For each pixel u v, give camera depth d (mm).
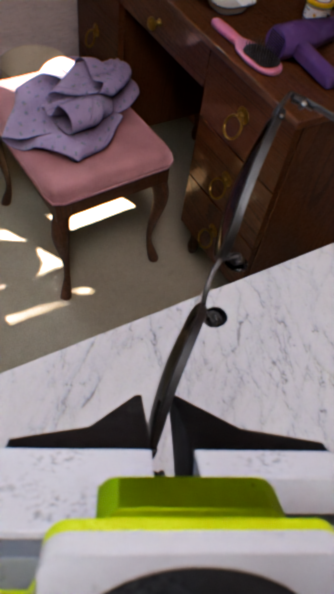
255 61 1039
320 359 416
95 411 369
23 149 1248
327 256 487
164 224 1755
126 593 80
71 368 388
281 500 121
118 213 1764
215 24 1126
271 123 164
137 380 388
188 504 91
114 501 92
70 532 86
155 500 92
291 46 1039
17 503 106
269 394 392
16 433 354
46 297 1521
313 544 86
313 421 383
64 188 1186
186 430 146
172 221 1768
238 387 393
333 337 431
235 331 424
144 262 1643
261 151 162
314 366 412
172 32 1256
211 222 1412
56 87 1240
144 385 386
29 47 1828
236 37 1093
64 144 1202
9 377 378
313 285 464
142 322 420
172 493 94
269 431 374
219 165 1276
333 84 1019
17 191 1778
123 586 82
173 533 87
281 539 87
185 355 162
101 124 1237
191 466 132
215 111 1210
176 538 86
